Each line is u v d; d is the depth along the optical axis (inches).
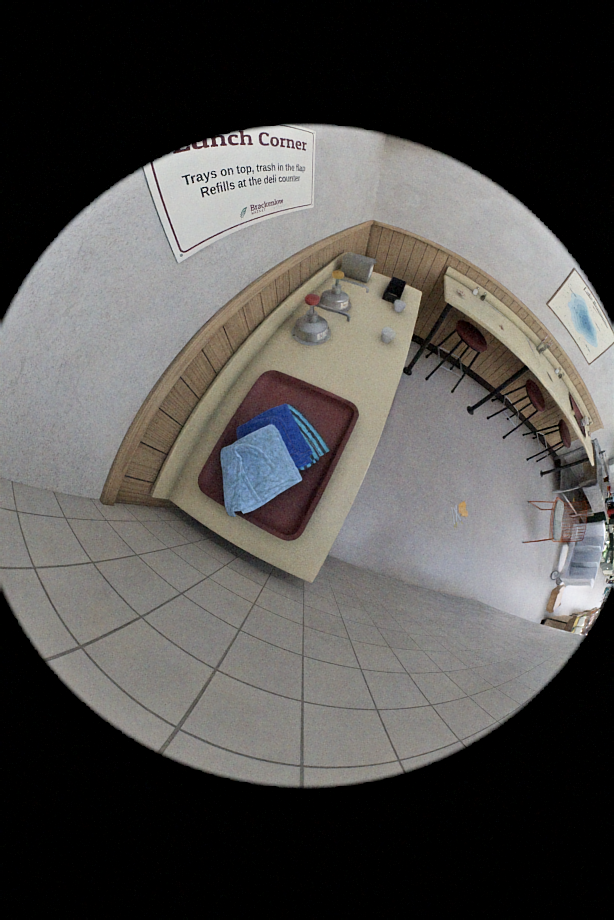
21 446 3.45
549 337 25.69
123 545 9.80
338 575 34.55
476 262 26.53
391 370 26.67
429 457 60.26
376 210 27.02
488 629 17.15
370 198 21.21
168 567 11.55
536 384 40.79
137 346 10.81
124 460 13.52
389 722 3.09
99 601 4.28
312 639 11.19
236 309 18.08
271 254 17.09
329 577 30.92
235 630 9.00
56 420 6.22
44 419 5.14
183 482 22.69
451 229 21.39
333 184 11.57
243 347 23.32
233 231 10.32
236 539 21.26
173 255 8.04
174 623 6.74
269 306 24.00
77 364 6.46
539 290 16.57
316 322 25.66
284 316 27.90
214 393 22.77
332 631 13.29
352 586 30.22
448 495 57.25
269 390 24.69
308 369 26.41
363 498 57.28
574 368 22.45
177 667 4.07
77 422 8.17
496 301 32.93
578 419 26.82
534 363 30.01
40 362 3.45
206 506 22.08
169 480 21.04
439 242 28.18
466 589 48.66
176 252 7.93
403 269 44.61
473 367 63.92
